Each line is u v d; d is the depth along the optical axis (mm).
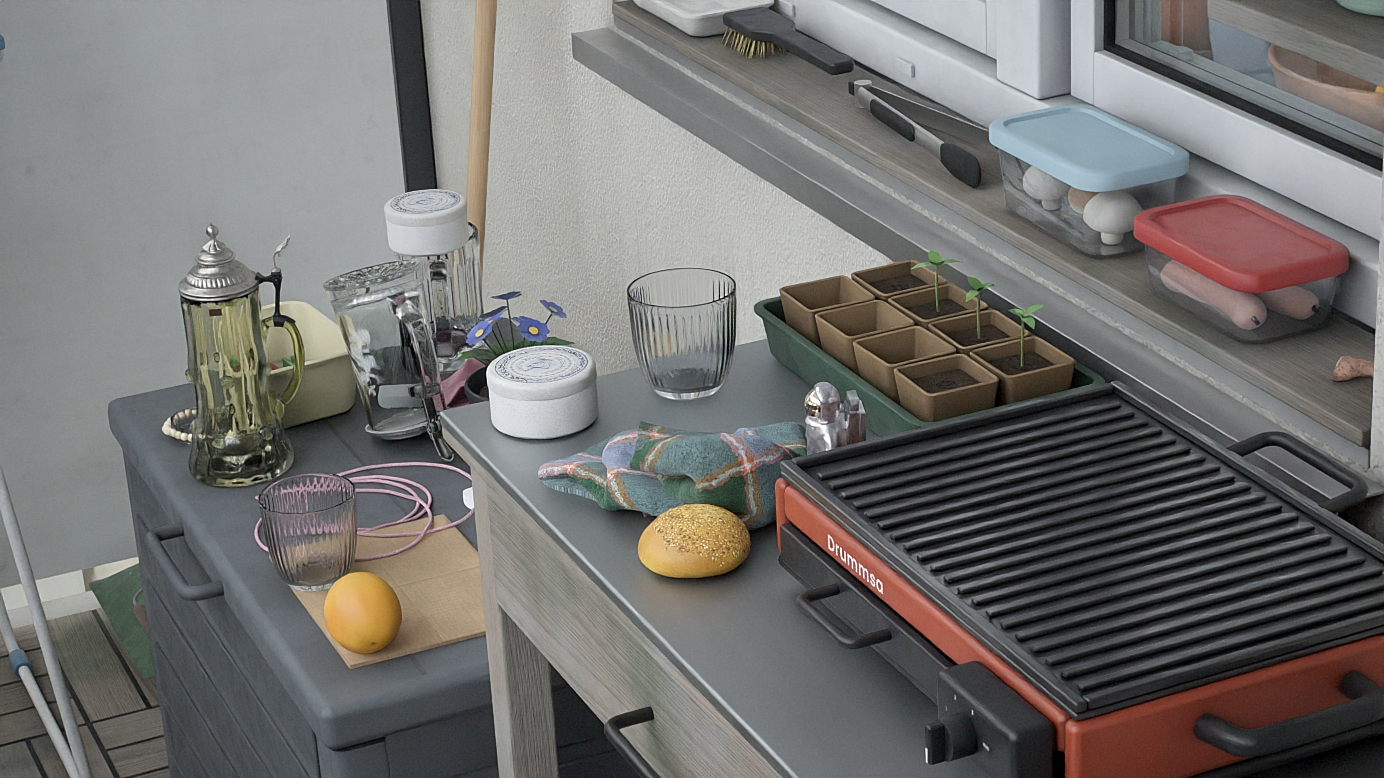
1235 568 1695
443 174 3648
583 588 1998
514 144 3362
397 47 3592
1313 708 1612
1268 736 1550
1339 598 1648
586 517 2002
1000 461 1854
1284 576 1675
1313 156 2093
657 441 1957
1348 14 1575
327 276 3655
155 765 3290
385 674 2338
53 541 3620
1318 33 1545
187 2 3454
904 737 1696
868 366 2105
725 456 1934
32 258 3482
